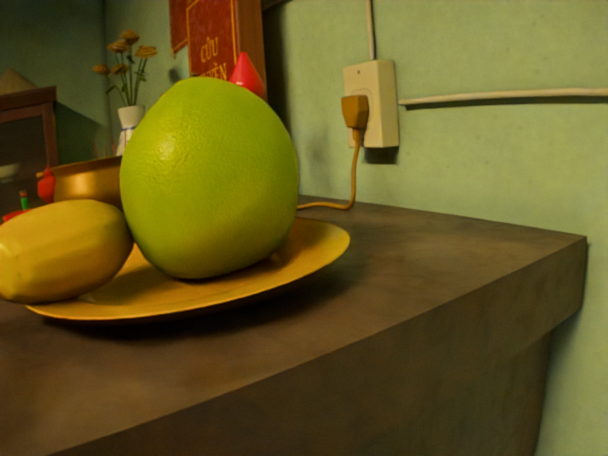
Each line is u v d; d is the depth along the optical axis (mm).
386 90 577
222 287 332
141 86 1630
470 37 474
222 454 204
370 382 258
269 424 219
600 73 368
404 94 579
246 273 361
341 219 568
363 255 405
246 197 315
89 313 249
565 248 386
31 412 179
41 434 163
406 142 598
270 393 216
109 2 2004
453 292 303
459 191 547
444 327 291
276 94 829
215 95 310
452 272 342
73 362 231
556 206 446
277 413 221
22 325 288
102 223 301
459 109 516
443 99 517
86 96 2208
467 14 468
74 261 273
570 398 476
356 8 606
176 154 292
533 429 490
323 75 704
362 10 598
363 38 611
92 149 2297
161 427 183
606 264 413
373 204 658
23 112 1693
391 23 562
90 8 2089
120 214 335
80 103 2196
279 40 781
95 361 233
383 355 260
